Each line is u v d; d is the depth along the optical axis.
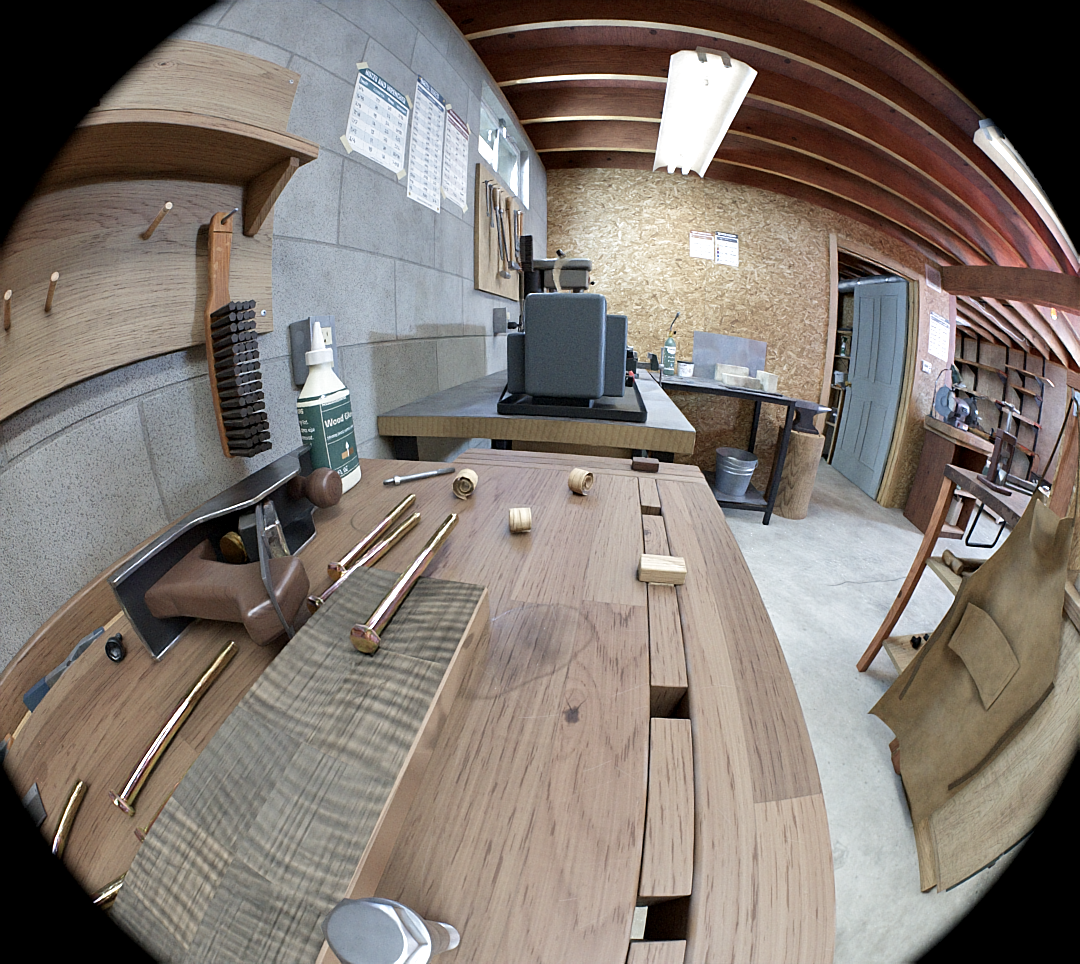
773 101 0.647
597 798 0.113
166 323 0.239
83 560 0.173
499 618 0.212
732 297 2.028
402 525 0.292
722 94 0.711
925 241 1.247
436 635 0.168
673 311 2.174
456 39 0.487
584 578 0.247
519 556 0.272
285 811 0.077
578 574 0.251
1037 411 1.203
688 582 0.240
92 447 0.182
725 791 0.107
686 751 0.129
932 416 1.723
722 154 1.346
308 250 0.446
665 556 0.248
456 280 1.010
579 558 0.269
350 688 0.134
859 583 1.456
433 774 0.121
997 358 1.848
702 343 2.210
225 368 0.321
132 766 0.068
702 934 0.052
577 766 0.127
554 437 0.689
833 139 0.811
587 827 0.102
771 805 0.095
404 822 0.099
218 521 0.211
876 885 0.244
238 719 0.106
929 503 1.794
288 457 0.291
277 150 0.219
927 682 0.566
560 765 0.128
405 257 0.727
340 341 0.591
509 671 0.176
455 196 0.870
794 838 0.078
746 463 2.029
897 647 0.837
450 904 0.071
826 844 0.069
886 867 0.277
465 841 0.095
